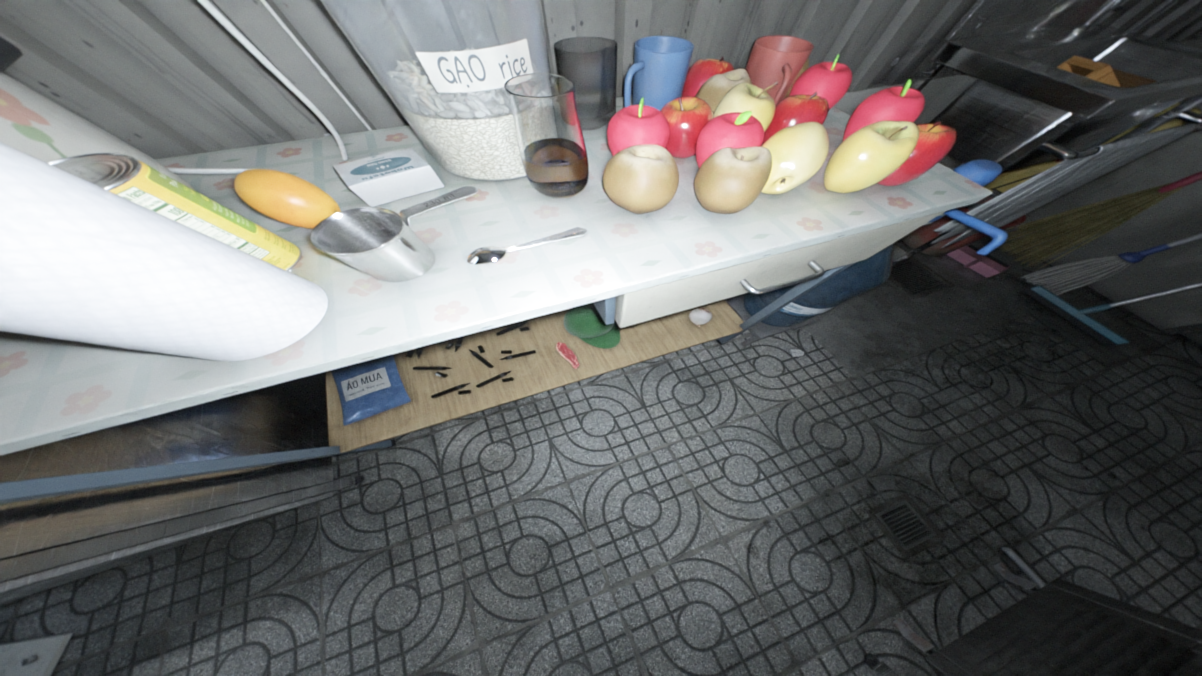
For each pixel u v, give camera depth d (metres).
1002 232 0.449
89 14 0.256
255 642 0.682
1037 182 0.582
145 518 0.459
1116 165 0.594
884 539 0.803
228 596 0.721
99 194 0.141
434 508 0.821
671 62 0.323
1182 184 0.953
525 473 0.870
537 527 0.803
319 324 0.237
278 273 0.216
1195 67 0.530
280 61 0.316
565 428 0.937
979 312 1.197
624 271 0.271
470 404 0.779
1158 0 0.631
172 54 0.290
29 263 0.121
